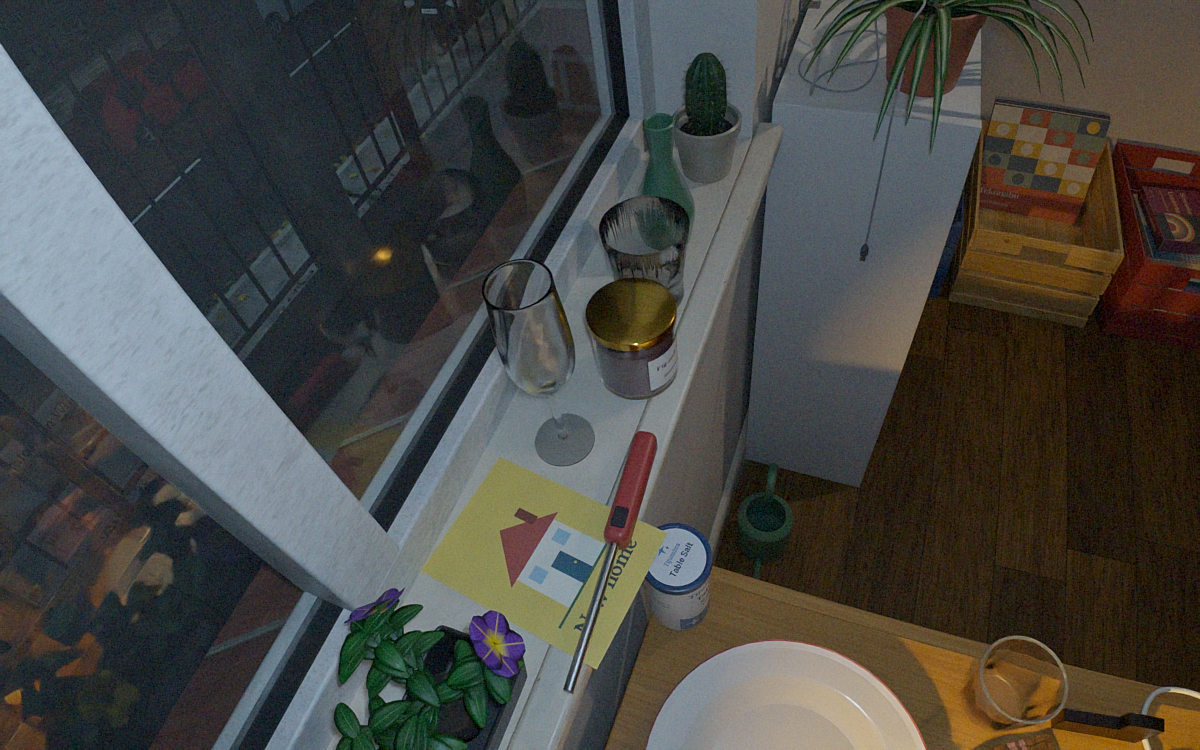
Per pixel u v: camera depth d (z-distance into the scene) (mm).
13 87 228
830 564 1488
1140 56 1667
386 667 445
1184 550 1367
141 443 345
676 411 664
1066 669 672
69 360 276
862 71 954
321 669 502
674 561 659
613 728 688
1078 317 1750
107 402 306
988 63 1860
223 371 352
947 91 893
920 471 1591
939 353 1788
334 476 457
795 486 1615
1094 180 1881
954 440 1627
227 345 353
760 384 1427
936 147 889
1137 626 1294
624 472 601
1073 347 1736
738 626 734
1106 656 1271
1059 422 1611
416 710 450
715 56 768
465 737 480
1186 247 1687
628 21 795
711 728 660
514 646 432
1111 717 583
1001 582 1403
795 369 1349
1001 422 1636
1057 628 1324
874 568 1468
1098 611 1328
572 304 771
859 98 914
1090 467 1526
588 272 799
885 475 1598
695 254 793
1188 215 1731
